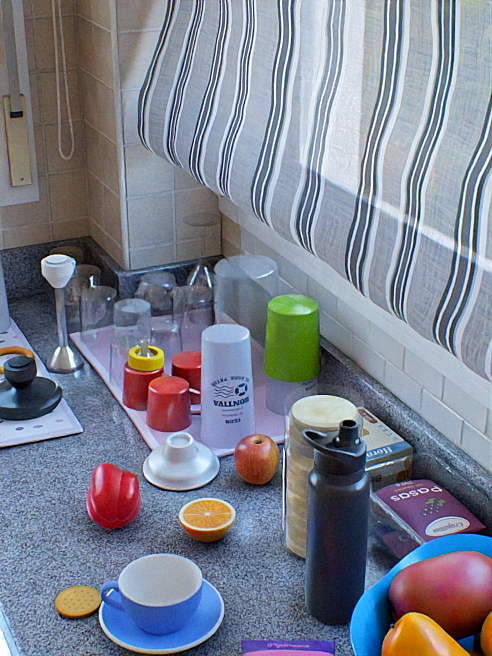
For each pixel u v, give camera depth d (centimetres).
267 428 176.0
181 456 162.1
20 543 150.0
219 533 147.2
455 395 151.5
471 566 120.1
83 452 170.8
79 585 141.9
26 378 179.0
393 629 113.9
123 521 150.5
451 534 140.6
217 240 216.6
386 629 120.8
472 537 129.5
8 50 203.0
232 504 158.1
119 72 195.0
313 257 181.6
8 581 142.7
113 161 204.5
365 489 128.3
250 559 146.7
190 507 151.2
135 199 205.7
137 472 165.7
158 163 204.8
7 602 139.0
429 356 154.9
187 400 174.9
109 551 148.3
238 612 137.2
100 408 183.1
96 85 205.6
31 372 179.4
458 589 118.1
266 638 132.9
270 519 154.8
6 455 170.1
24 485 162.7
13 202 217.3
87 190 223.8
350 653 130.5
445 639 112.6
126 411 181.3
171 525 153.6
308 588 135.2
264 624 135.1
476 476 146.8
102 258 216.1
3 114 209.7
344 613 134.3
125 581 134.2
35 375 180.4
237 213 206.4
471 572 119.5
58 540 150.6
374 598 120.9
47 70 210.8
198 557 147.1
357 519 129.0
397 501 147.2
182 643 130.2
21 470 166.3
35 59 208.9
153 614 128.5
